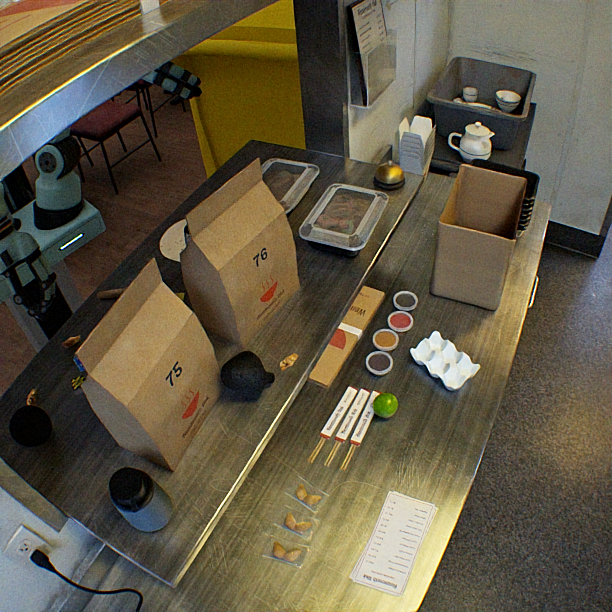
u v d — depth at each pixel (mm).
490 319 1329
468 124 1915
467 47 2247
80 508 819
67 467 878
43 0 375
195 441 910
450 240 1250
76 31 324
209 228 909
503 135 1876
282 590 901
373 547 949
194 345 855
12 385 1017
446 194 1712
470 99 2198
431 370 1228
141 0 364
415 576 899
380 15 1390
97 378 705
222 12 390
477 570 1625
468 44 2233
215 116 2249
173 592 901
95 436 925
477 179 1406
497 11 2042
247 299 992
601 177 2341
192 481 855
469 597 1557
